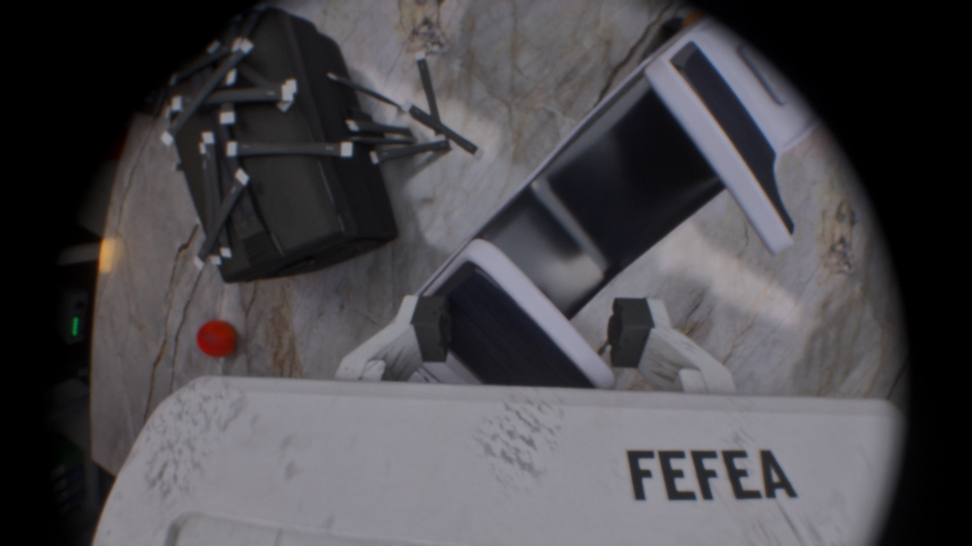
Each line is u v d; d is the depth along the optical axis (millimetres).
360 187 373
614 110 148
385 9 401
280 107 297
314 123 321
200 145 299
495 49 405
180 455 83
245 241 333
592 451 75
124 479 79
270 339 554
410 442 80
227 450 83
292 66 302
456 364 183
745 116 119
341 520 70
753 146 110
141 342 588
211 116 298
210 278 536
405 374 126
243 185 302
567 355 108
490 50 406
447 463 76
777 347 465
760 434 73
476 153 442
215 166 300
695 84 78
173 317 565
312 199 325
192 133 313
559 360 110
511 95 419
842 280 427
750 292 450
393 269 500
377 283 508
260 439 84
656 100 141
